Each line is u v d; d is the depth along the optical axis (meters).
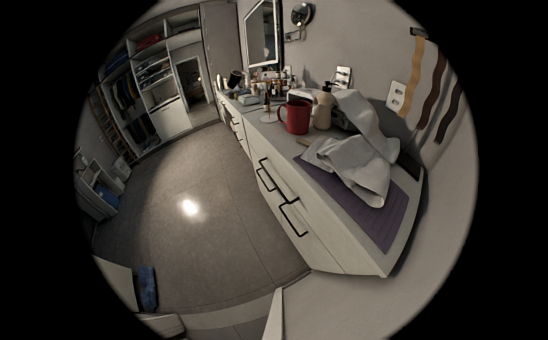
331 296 0.183
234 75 1.116
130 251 0.479
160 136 1.753
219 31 0.843
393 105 0.287
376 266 0.114
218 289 0.514
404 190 0.202
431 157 0.201
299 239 0.512
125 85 0.678
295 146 0.336
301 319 0.138
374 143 0.295
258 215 0.958
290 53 0.617
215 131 2.078
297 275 0.611
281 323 0.137
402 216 0.156
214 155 1.551
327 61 0.448
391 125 0.338
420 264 0.055
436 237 0.057
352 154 0.261
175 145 1.903
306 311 0.167
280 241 0.800
